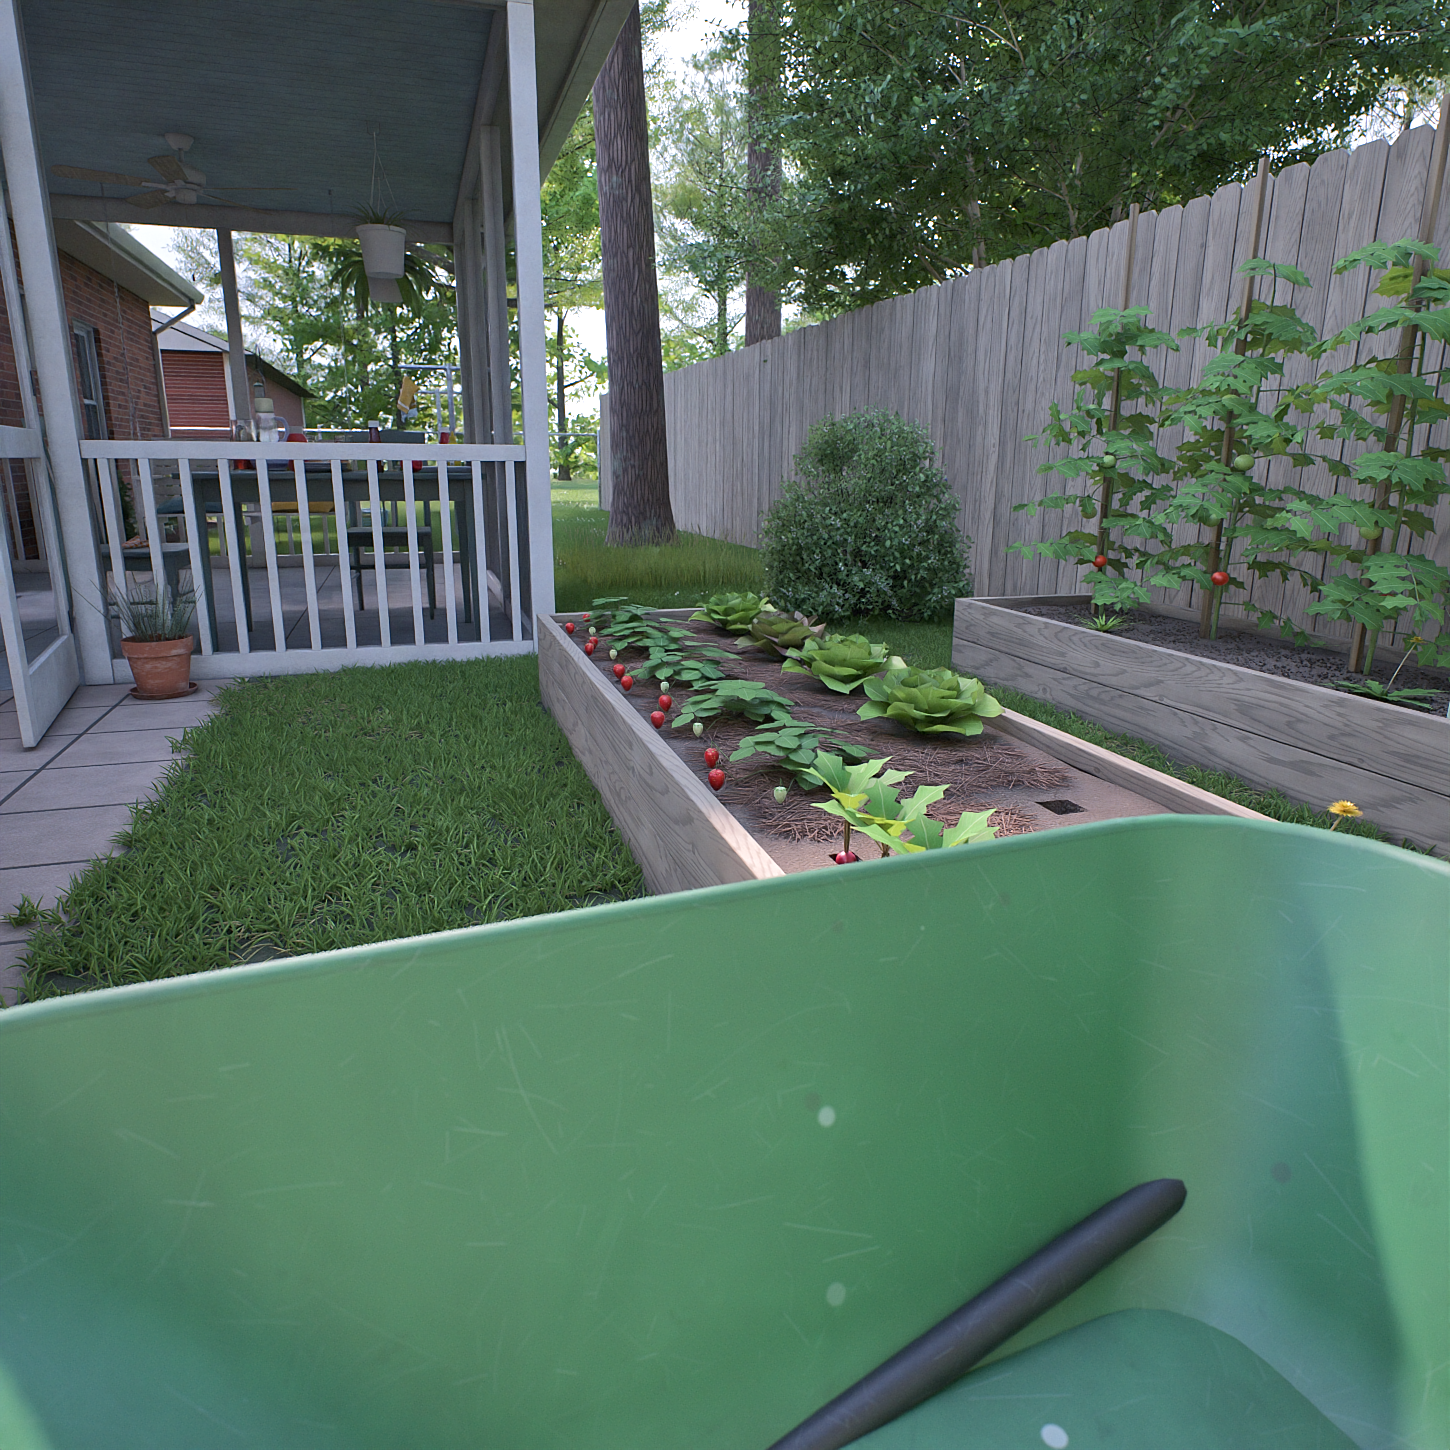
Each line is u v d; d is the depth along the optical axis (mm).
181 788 2431
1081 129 5609
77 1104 417
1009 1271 564
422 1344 451
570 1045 498
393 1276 452
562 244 37757
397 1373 443
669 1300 495
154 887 1850
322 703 3349
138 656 3330
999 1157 576
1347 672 2694
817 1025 548
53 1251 391
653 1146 505
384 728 3011
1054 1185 587
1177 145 5426
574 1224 484
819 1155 536
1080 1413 507
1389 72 4953
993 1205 570
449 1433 444
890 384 6265
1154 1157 607
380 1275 450
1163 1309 570
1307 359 3380
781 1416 495
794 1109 535
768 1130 528
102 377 9915
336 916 1783
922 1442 491
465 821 2205
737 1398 493
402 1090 466
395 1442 430
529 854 2011
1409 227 3010
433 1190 464
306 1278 437
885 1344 525
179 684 3430
